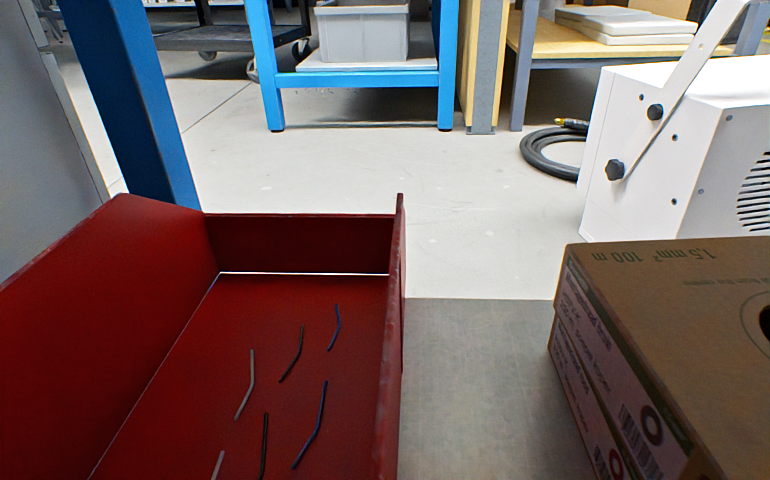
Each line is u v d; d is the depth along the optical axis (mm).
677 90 625
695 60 590
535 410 334
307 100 1861
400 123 1569
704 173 615
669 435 203
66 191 448
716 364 217
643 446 224
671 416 201
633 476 240
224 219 451
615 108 763
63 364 274
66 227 448
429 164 1251
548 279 794
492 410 335
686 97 618
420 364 374
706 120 591
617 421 249
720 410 195
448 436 317
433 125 1541
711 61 802
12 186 388
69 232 280
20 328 244
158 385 357
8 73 384
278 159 1311
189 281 424
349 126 1555
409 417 331
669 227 677
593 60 1340
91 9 379
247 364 374
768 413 193
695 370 214
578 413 317
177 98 1943
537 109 1671
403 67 1429
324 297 446
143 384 354
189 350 389
